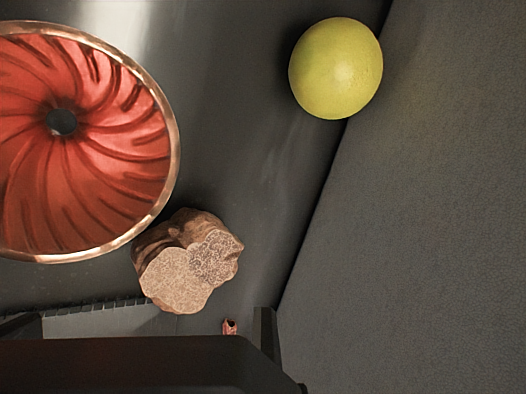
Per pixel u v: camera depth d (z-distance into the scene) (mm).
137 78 177
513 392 194
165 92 267
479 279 216
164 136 196
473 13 242
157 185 205
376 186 293
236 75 284
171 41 255
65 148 238
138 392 72
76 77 191
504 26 224
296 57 258
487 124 224
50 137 237
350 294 301
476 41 238
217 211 322
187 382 74
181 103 274
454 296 227
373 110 307
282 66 297
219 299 360
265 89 298
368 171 303
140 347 89
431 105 260
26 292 279
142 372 78
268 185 334
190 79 271
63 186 220
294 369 349
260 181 329
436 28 265
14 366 82
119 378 76
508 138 213
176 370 78
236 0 263
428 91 264
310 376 329
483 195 221
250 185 326
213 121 290
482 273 215
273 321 138
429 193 252
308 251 355
